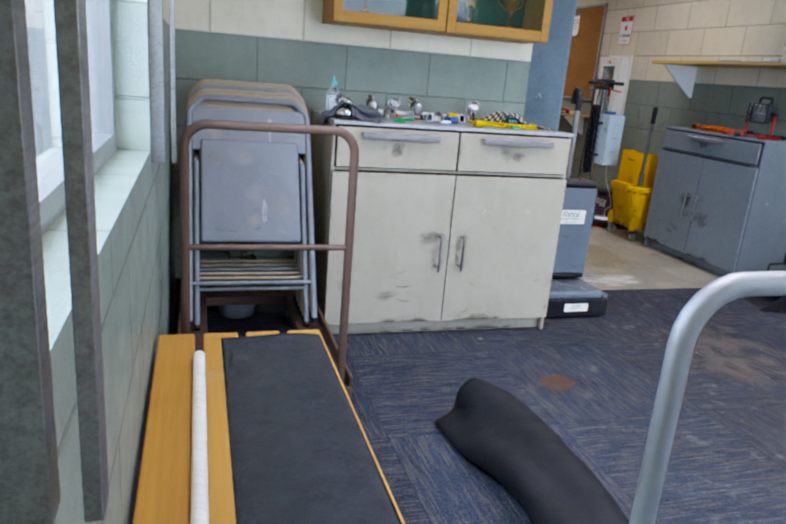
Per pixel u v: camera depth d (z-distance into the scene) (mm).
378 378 2458
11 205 295
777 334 3278
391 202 2674
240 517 984
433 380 2478
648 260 4520
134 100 1436
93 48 1308
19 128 287
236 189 2398
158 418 1233
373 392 2348
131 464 1046
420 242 2761
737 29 4641
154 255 1608
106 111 1391
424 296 2840
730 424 2329
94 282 321
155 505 995
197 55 2822
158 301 1763
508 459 1787
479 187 2764
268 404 1311
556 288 3243
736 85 4651
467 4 2827
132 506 1059
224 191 2384
